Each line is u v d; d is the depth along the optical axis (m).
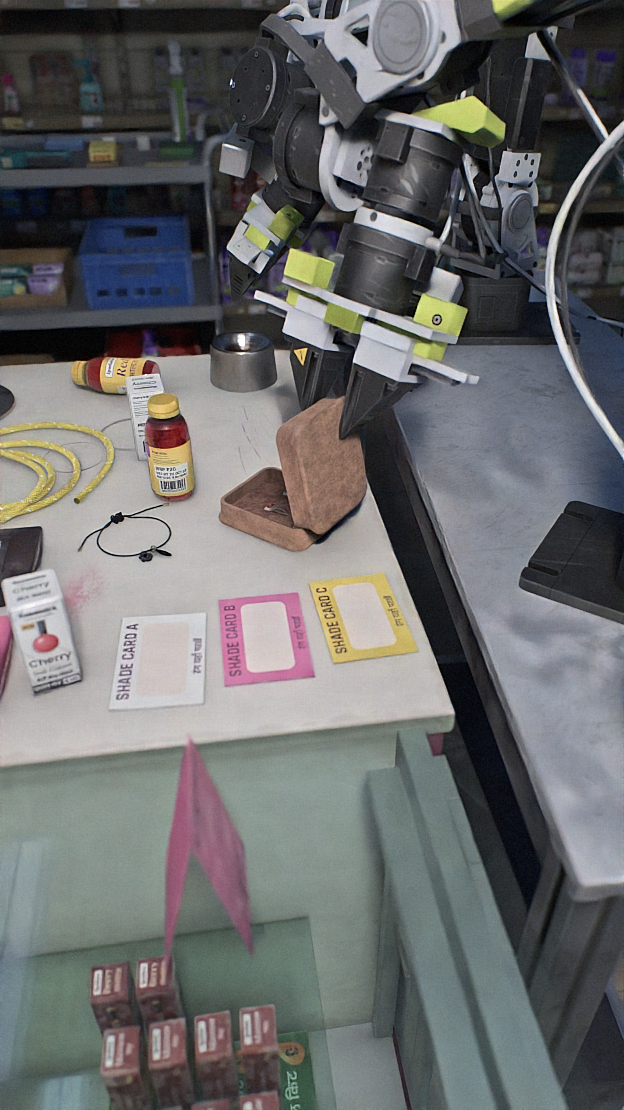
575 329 0.999
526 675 0.528
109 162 2.056
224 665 0.546
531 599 0.591
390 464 2.603
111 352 2.690
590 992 0.483
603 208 3.271
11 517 0.682
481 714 1.405
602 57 3.003
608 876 0.412
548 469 0.743
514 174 0.881
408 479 0.797
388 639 0.567
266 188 0.791
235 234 0.767
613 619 0.570
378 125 0.585
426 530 0.729
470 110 0.529
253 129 0.689
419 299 0.649
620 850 0.424
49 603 0.489
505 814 1.240
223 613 0.589
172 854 0.398
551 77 3.340
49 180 2.000
